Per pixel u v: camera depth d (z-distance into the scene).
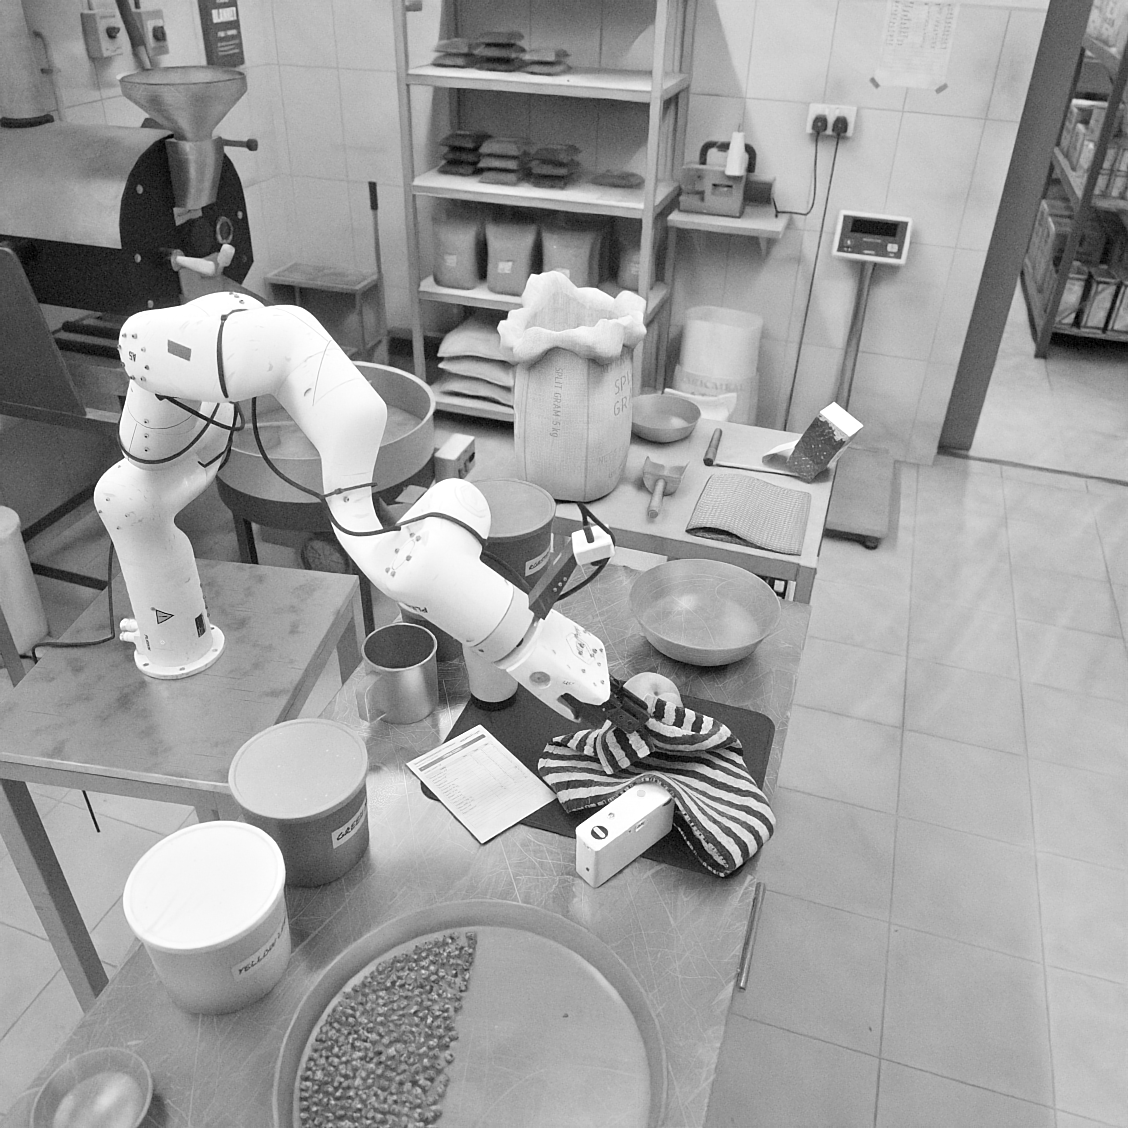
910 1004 1.810
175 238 2.277
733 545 1.457
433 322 3.955
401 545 0.966
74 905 1.471
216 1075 0.818
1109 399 4.169
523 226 3.399
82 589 2.839
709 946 0.936
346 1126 0.786
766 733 1.179
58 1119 0.776
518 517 1.340
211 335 0.932
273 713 1.314
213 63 3.270
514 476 1.617
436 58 3.128
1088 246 4.718
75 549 3.013
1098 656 2.692
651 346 3.711
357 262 3.919
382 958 0.913
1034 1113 1.642
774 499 1.559
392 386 2.708
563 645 0.960
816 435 1.584
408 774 1.113
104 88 2.884
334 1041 0.846
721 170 3.112
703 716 1.120
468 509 0.953
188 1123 0.784
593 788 1.050
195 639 1.369
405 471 2.402
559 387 1.433
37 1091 0.800
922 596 2.912
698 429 1.780
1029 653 2.696
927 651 2.694
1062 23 2.901
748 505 1.522
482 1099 0.808
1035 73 2.993
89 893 1.969
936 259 3.223
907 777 2.296
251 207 3.686
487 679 1.172
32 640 2.554
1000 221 3.248
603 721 0.963
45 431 2.941
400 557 0.914
